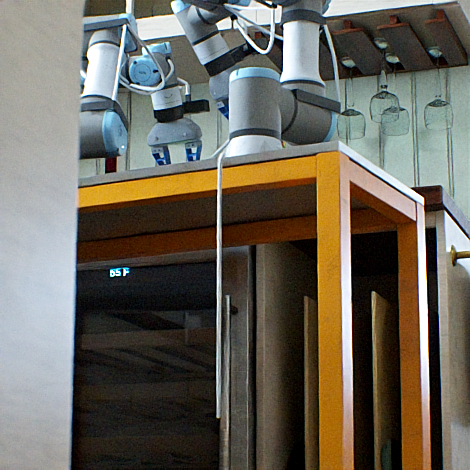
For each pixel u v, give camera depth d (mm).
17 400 1121
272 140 2375
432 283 3200
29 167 1173
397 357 2852
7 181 1134
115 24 2684
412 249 2401
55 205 1215
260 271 2744
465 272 2815
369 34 3192
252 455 2662
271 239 2543
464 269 2806
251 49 2781
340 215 2096
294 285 2928
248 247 2735
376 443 2640
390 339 2803
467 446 2696
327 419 2034
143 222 2573
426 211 2661
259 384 2692
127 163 3550
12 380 1116
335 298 2069
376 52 3219
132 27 2717
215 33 2763
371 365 2923
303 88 2479
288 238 2535
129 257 2696
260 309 2726
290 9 2527
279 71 3437
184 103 3079
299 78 2483
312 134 2486
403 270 2400
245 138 2369
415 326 2368
